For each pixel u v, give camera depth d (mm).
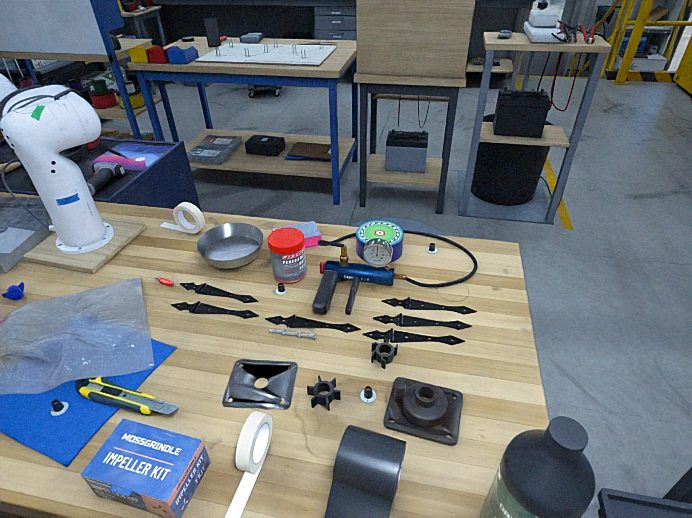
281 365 766
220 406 706
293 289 927
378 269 915
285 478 613
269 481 610
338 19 4635
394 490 546
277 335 825
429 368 758
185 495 577
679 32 7232
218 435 666
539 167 2759
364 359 776
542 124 2432
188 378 751
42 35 2638
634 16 7256
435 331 825
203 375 755
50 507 588
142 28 5137
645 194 2993
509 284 926
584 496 412
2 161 1514
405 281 940
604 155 3487
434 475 612
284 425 677
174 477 558
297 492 598
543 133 2532
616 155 3483
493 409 692
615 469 1519
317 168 2934
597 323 2061
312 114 4349
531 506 422
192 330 839
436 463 626
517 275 949
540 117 2412
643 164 3350
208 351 797
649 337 1987
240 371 758
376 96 2815
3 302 912
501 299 890
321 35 4799
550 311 2129
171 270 985
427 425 658
